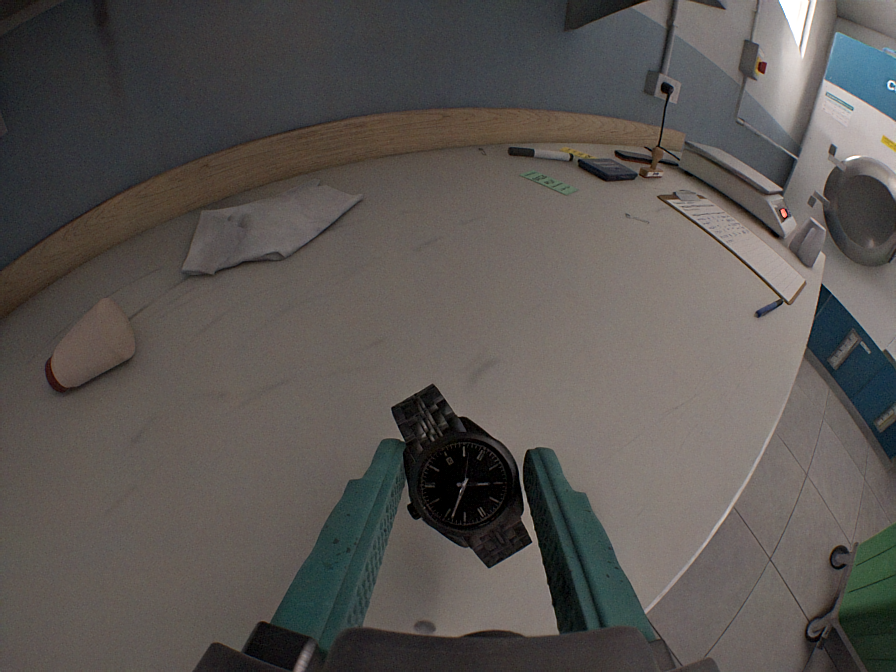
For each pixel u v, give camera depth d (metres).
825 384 1.327
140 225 0.383
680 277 0.355
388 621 0.135
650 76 0.660
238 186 0.450
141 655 0.081
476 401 0.232
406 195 0.439
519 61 0.529
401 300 0.296
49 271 0.298
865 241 1.037
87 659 0.059
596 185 0.527
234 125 0.392
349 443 0.206
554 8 0.453
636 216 0.458
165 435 0.191
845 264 1.058
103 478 0.155
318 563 0.064
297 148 0.462
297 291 0.300
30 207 0.225
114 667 0.066
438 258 0.340
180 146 0.361
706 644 0.572
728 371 0.256
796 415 1.183
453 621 0.137
